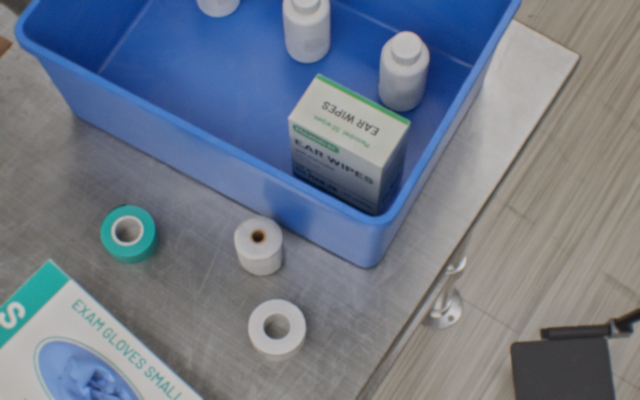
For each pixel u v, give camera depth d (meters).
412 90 1.104
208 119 1.150
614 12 2.233
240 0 1.204
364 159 0.987
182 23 1.194
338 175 1.055
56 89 1.168
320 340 1.059
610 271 2.022
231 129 1.145
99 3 1.112
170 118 0.963
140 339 1.062
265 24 1.192
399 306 1.071
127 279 1.086
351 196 1.084
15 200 1.120
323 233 1.044
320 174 1.079
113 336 0.997
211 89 1.163
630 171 2.098
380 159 0.985
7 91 1.168
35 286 1.016
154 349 1.058
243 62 1.175
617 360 1.959
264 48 1.181
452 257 1.105
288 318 1.042
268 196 1.030
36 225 1.109
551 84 1.161
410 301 1.073
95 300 1.078
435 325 1.984
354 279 1.082
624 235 2.049
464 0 1.079
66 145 1.142
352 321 1.066
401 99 1.119
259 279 1.084
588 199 2.078
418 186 1.057
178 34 1.189
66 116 1.155
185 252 1.096
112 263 1.092
